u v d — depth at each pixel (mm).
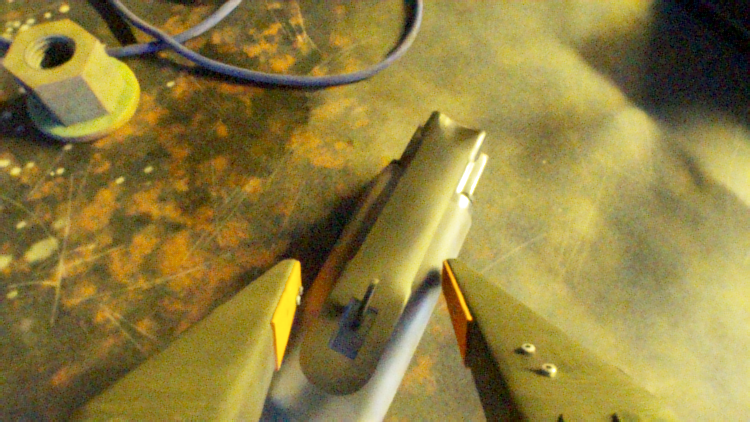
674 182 229
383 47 251
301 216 206
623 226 217
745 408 187
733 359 195
